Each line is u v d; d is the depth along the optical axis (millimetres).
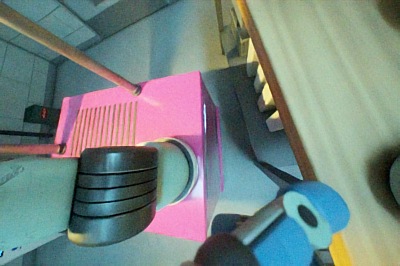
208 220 401
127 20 1548
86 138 573
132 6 1422
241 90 788
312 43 137
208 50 1193
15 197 153
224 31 907
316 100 126
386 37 119
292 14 150
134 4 1408
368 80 117
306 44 139
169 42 1357
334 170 112
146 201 210
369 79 117
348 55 126
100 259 1108
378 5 126
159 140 415
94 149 198
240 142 954
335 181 111
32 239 158
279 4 157
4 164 158
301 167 139
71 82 1748
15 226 150
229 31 894
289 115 135
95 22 1506
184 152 382
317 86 128
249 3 170
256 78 674
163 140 410
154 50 1400
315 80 130
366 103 114
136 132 499
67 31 1540
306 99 129
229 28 899
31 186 162
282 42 147
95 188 184
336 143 115
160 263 956
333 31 134
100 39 1699
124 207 186
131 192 194
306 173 131
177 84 486
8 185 152
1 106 1372
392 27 119
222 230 69
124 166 195
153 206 226
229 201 900
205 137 460
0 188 148
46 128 1660
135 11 1473
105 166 188
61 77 1846
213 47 1184
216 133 759
